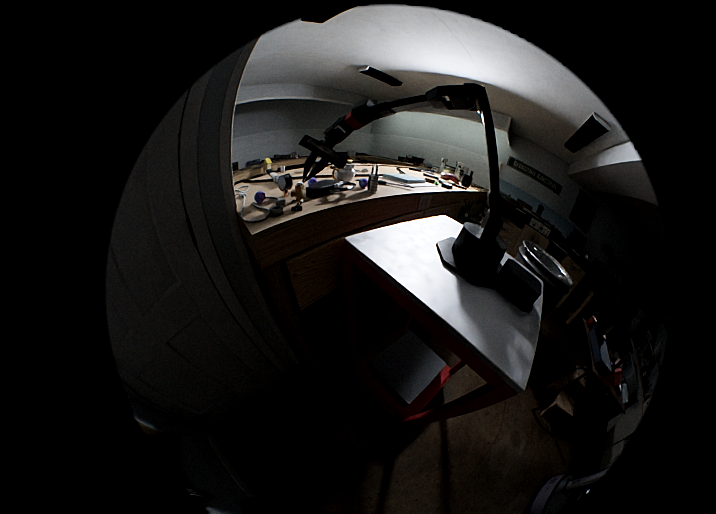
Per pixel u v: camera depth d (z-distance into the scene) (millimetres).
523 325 288
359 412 911
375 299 936
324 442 722
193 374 350
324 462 624
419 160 2792
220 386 513
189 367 329
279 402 820
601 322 1474
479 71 420
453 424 906
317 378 1015
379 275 352
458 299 309
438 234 501
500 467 608
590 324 718
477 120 1342
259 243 274
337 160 376
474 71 450
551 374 1207
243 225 301
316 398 917
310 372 1033
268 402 791
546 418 849
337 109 2096
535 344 256
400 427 831
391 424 883
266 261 309
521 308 318
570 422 725
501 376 216
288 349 887
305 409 845
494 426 878
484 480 551
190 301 308
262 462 477
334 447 713
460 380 1158
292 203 376
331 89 1229
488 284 348
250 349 641
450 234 522
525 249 1124
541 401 991
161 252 162
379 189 566
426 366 891
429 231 503
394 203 561
